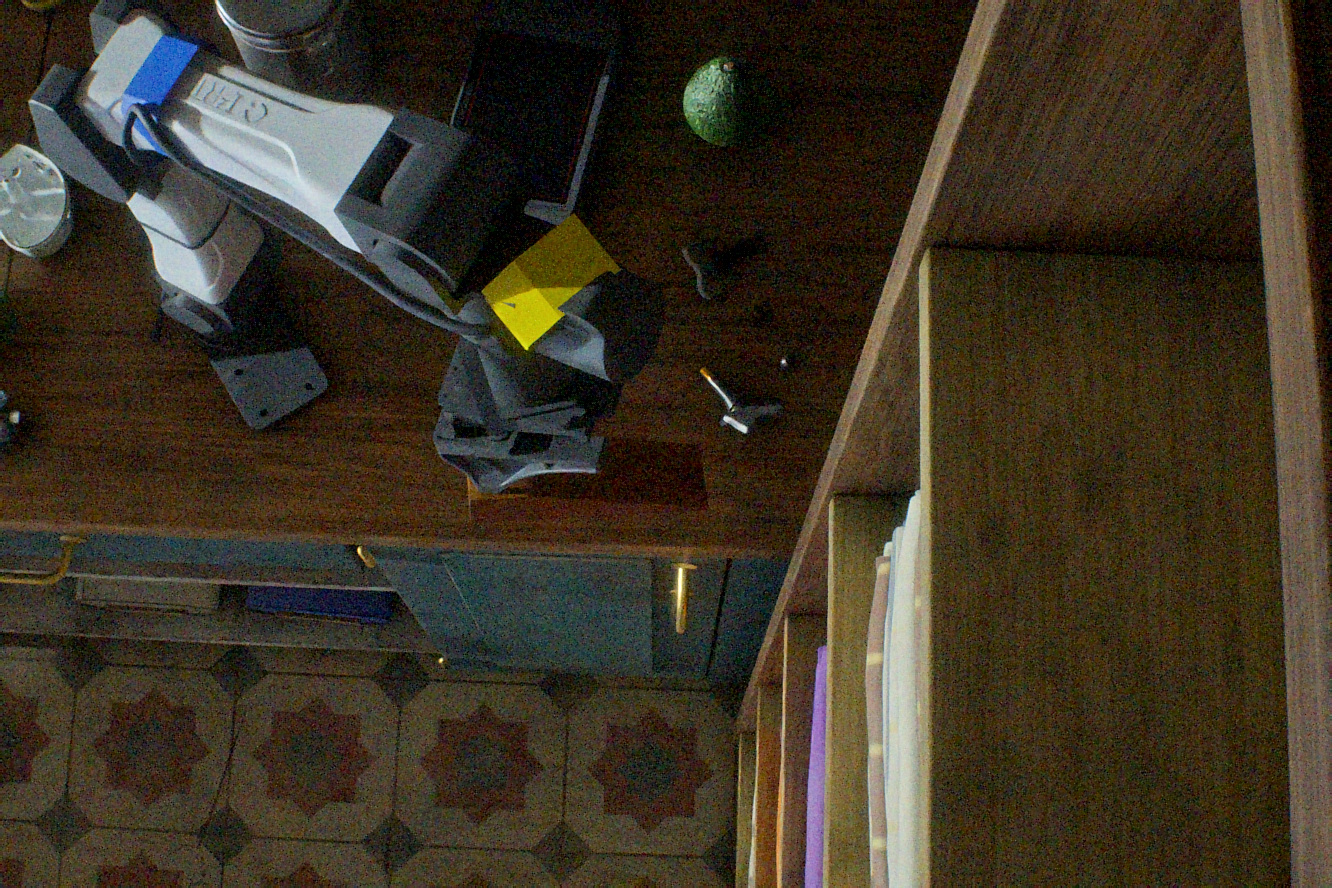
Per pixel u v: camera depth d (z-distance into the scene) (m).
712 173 1.454
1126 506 0.617
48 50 1.483
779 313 1.422
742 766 2.035
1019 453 0.622
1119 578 0.610
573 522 1.374
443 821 2.132
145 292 1.423
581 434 1.026
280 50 1.356
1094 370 0.631
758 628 1.757
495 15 1.449
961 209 0.613
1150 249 0.639
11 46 1.484
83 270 1.428
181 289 1.267
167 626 2.103
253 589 2.070
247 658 2.184
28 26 1.490
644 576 1.514
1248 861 0.583
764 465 1.387
